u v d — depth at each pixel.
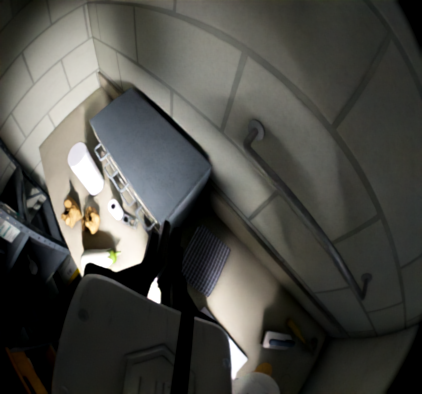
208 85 0.365
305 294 0.493
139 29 0.390
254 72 0.264
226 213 0.610
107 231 0.585
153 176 0.448
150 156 0.470
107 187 0.653
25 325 0.472
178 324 0.074
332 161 0.232
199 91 0.397
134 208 0.640
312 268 0.420
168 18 0.306
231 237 0.653
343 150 0.203
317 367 0.436
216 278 0.521
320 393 0.283
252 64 0.257
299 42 0.170
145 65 0.484
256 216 0.516
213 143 0.477
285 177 0.346
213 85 0.354
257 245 0.569
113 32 0.483
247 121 0.345
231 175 0.499
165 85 0.479
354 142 0.177
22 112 0.449
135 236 0.599
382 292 0.182
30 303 0.546
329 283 0.381
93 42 0.657
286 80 0.228
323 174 0.261
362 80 0.118
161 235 0.128
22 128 0.490
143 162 0.460
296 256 0.458
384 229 0.162
